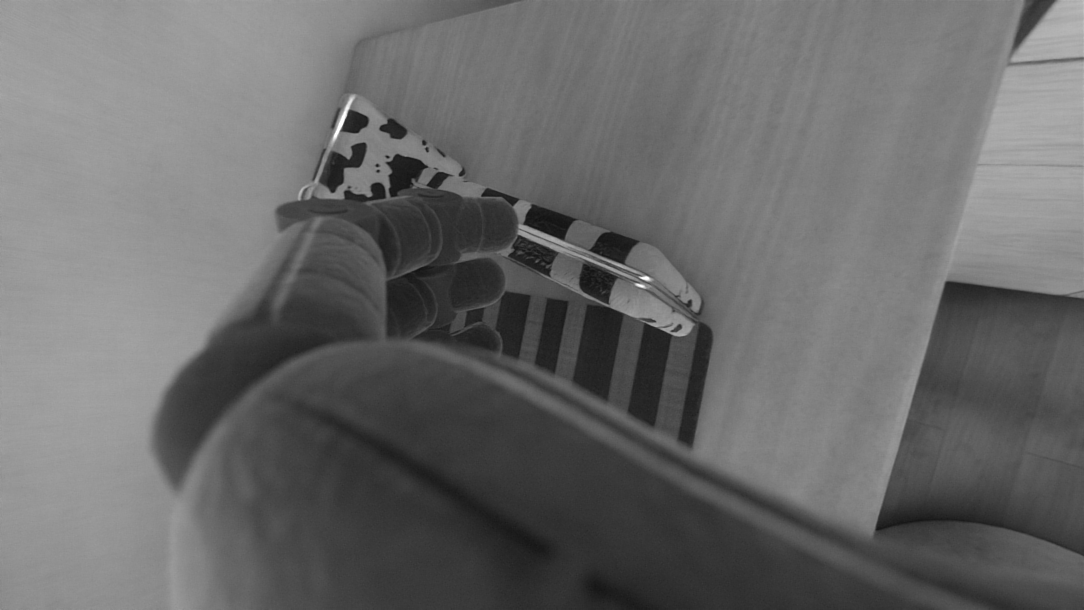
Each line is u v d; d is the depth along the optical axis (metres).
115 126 0.265
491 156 0.275
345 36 0.372
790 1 0.187
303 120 0.359
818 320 0.169
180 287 0.313
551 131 0.251
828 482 0.162
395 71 0.342
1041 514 0.722
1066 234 0.475
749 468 0.177
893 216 0.160
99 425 0.292
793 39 0.185
